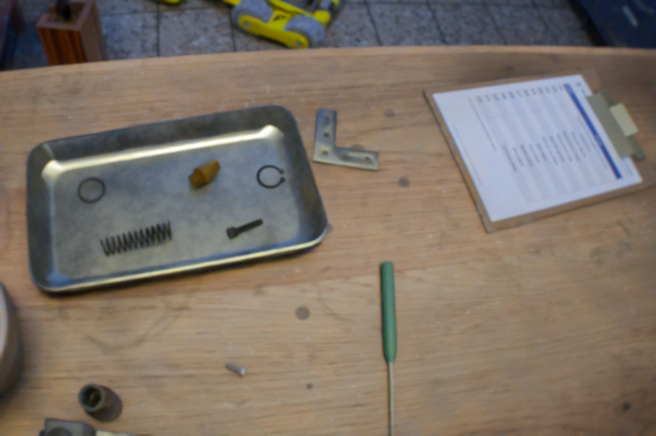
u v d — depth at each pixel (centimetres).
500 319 42.9
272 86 54.7
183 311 42.5
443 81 56.3
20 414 37.3
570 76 57.8
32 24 181.8
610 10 174.1
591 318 42.9
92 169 48.3
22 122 51.2
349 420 38.5
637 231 47.8
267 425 38.1
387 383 40.0
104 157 48.8
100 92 53.4
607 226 47.9
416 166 50.5
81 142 47.5
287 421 38.3
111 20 183.6
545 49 60.3
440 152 51.5
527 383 40.0
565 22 198.1
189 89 54.0
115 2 188.5
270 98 53.9
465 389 39.8
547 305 43.6
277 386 39.7
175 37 180.2
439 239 46.7
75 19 111.9
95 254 44.2
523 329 42.4
